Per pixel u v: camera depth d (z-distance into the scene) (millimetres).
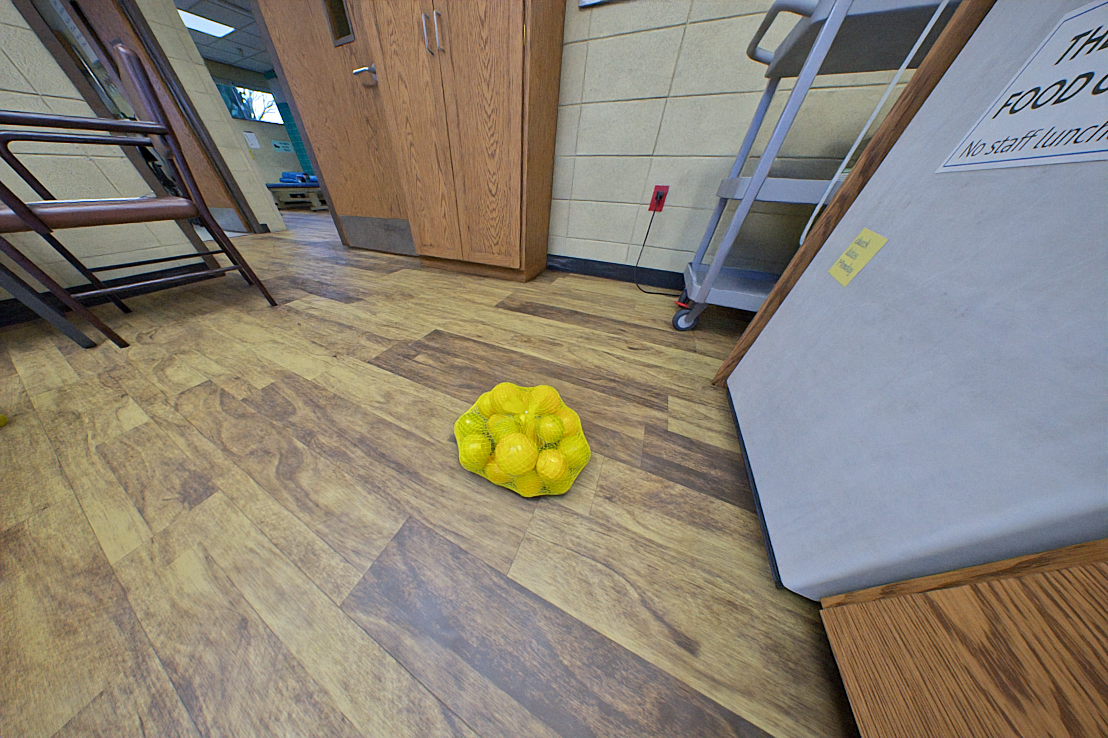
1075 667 131
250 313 1144
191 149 2465
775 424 464
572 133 1251
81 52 2614
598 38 1024
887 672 203
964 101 293
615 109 1131
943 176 295
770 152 641
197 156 2491
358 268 1726
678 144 1107
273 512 457
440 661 317
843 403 342
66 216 728
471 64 975
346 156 1705
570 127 1240
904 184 343
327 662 313
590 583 385
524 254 1369
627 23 968
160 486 489
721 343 977
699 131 1055
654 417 664
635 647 329
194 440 580
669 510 474
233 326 1041
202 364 823
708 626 345
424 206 1449
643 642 333
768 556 407
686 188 1183
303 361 843
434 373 799
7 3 868
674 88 1015
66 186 1068
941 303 262
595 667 314
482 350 908
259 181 2769
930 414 244
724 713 284
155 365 815
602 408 688
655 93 1047
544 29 928
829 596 284
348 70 1359
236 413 651
